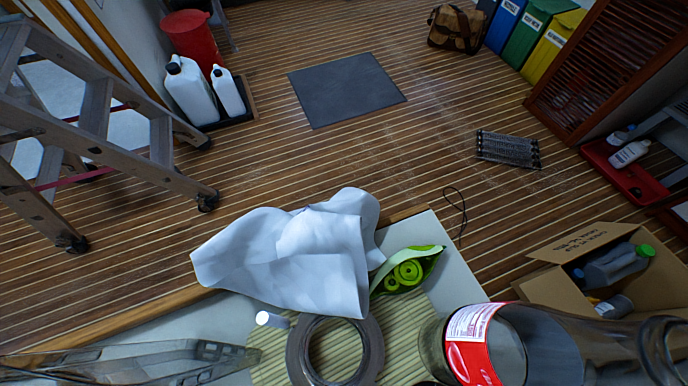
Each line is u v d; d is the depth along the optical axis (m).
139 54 1.275
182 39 1.560
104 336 0.254
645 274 0.979
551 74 1.458
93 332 0.248
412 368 0.244
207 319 0.270
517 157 1.456
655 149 1.495
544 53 1.639
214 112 1.544
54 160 1.153
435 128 1.602
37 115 0.741
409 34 2.117
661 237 1.234
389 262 0.277
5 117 0.715
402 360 0.248
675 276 0.897
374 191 1.384
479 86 1.788
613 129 1.531
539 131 1.577
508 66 1.892
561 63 1.393
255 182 1.424
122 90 1.119
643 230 0.938
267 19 2.265
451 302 0.275
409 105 1.706
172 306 0.260
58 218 1.072
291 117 1.668
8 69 0.738
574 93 1.393
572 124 1.448
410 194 1.372
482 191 1.374
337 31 2.155
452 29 1.869
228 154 1.525
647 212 1.281
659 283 0.947
